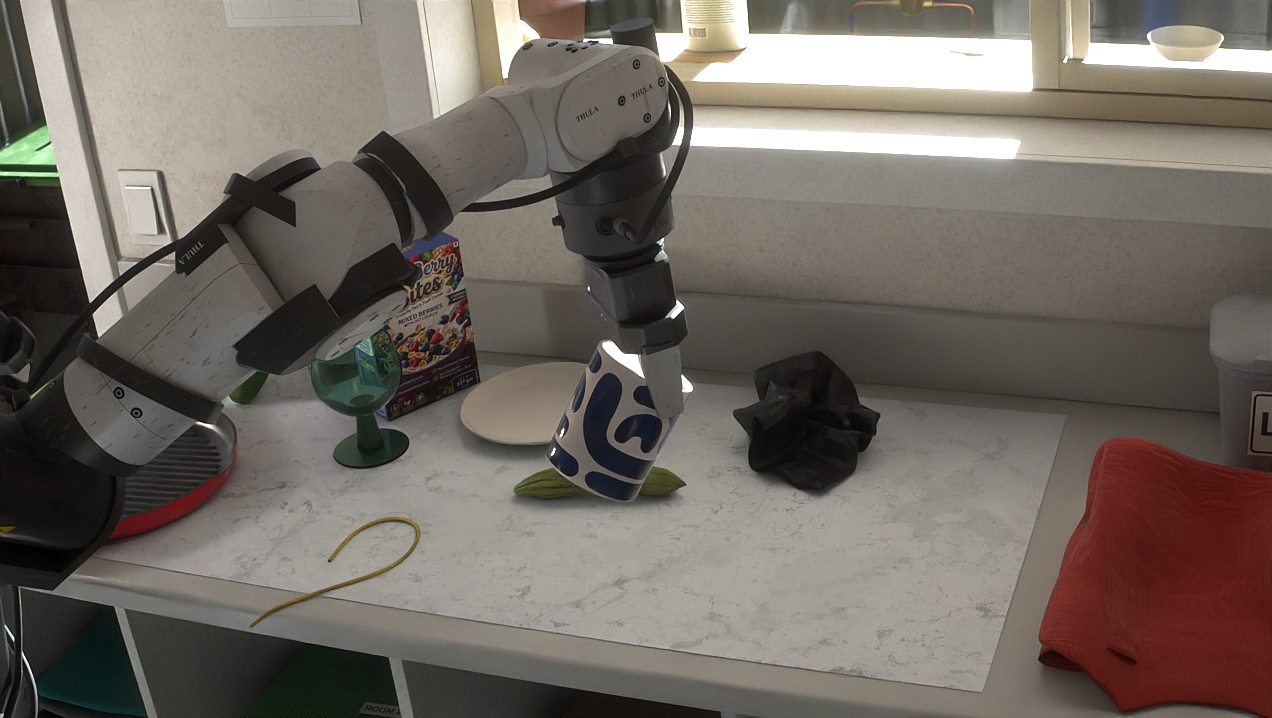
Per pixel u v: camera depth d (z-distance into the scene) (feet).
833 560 5.764
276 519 6.374
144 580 6.082
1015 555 5.669
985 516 5.901
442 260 6.896
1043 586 5.499
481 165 3.887
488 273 7.357
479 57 7.349
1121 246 6.261
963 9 19.957
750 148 6.574
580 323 7.223
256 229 3.725
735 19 7.532
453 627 5.646
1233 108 6.258
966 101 6.647
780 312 6.849
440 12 6.999
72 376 3.772
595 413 4.443
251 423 7.092
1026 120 6.553
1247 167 5.927
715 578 5.743
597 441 4.446
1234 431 5.718
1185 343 6.270
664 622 5.548
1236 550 5.340
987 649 5.233
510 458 6.611
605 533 6.064
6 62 13.548
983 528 5.836
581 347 7.277
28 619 7.521
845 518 5.988
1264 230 6.023
